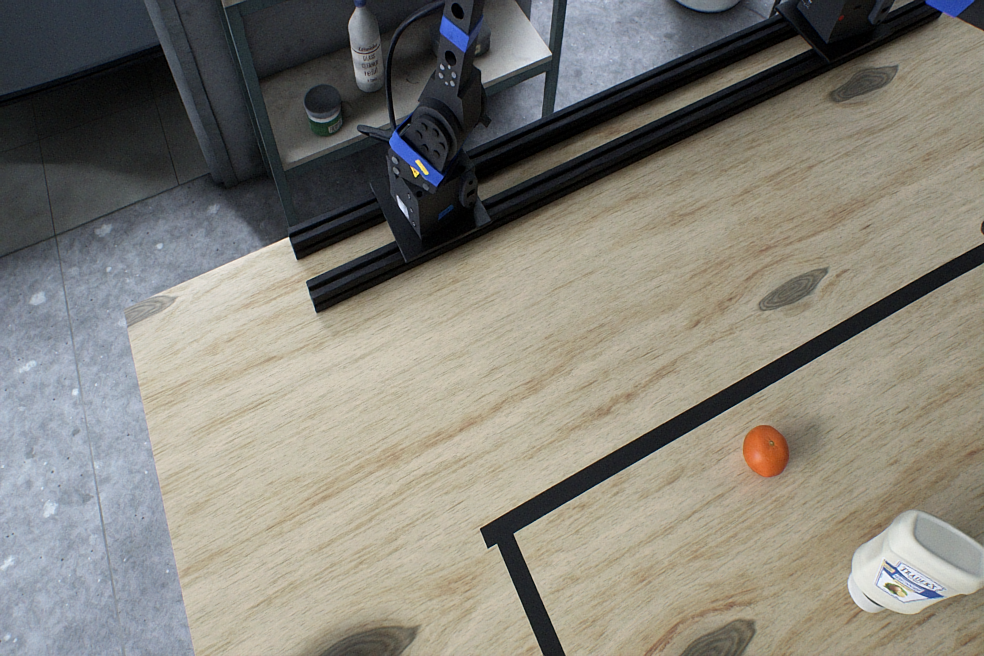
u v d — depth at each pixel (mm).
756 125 1091
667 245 979
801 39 1189
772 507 800
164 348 899
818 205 1014
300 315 923
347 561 769
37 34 2189
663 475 817
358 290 933
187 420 851
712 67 1138
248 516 794
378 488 809
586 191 1028
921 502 803
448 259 968
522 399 864
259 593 753
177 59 1856
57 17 2230
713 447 834
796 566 768
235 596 752
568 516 794
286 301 934
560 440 838
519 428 845
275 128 1895
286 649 726
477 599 750
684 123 1051
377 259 936
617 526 788
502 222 989
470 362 889
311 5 1915
